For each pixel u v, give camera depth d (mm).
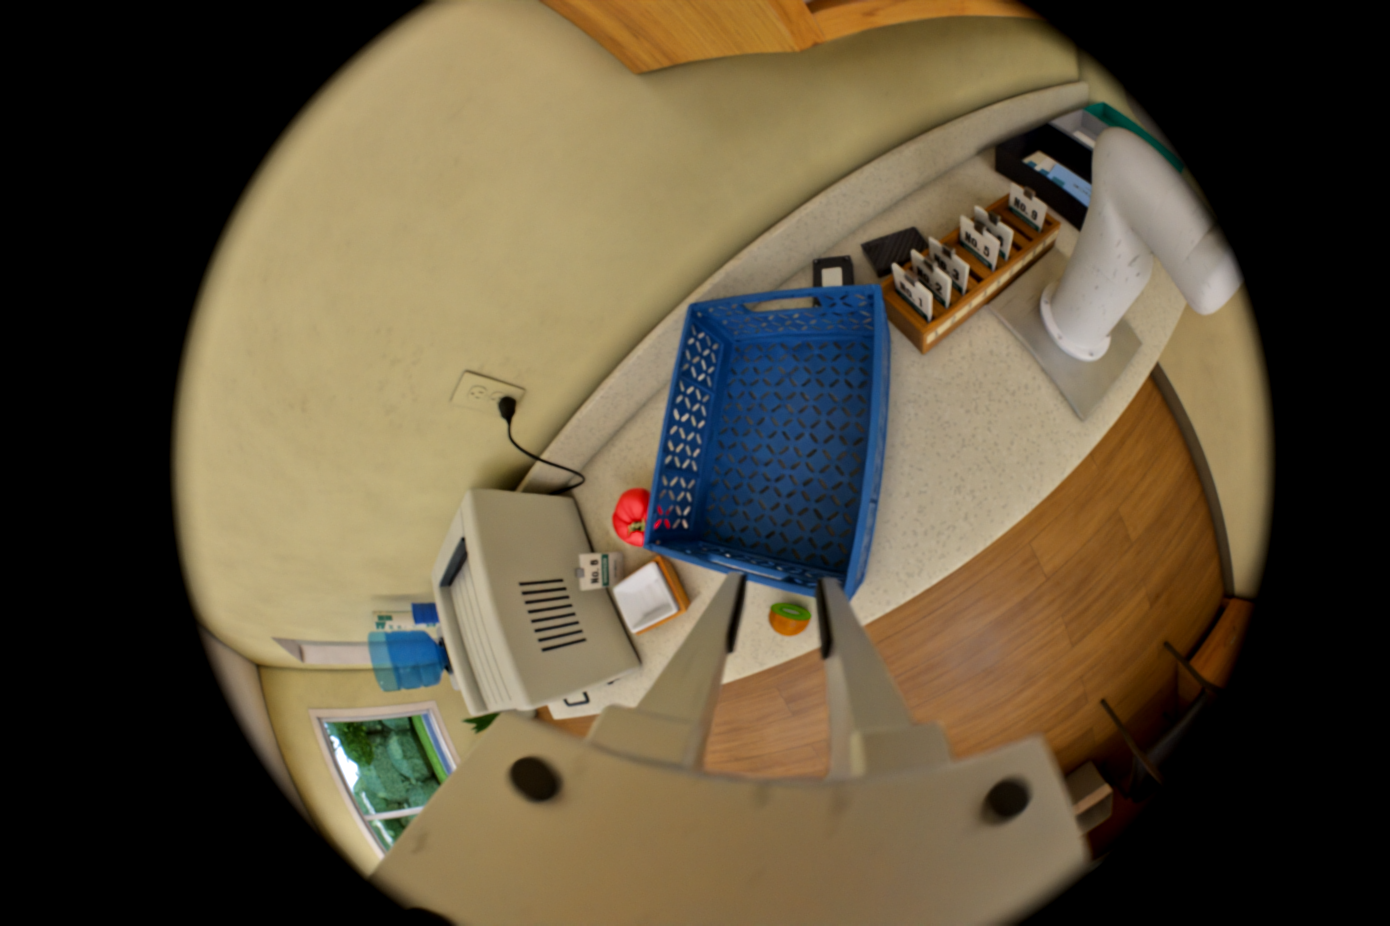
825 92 242
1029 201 221
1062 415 280
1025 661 774
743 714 1319
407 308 264
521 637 398
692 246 425
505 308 360
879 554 389
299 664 609
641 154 272
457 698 1824
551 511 606
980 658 884
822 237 449
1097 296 166
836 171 377
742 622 466
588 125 211
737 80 211
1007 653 828
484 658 479
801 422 467
